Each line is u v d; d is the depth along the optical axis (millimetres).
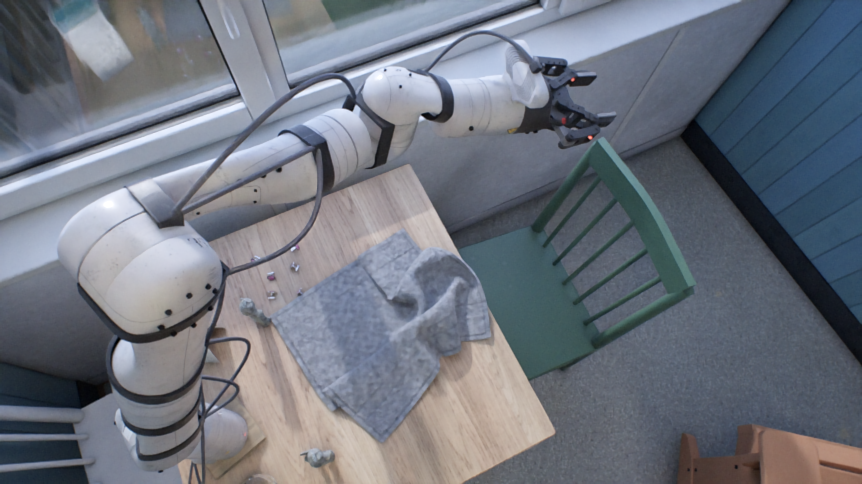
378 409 1018
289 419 1012
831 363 1819
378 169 1350
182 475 969
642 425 1726
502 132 647
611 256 1967
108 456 1241
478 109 604
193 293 386
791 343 1845
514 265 1455
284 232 1170
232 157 454
